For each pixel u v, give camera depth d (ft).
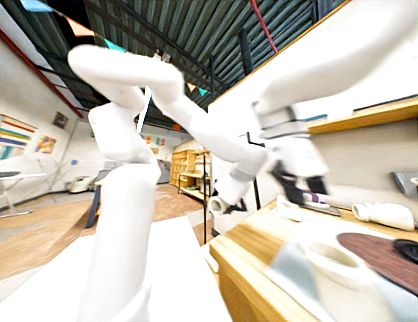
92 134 11.516
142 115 8.914
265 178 2.581
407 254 0.640
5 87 4.831
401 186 1.249
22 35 5.071
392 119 1.316
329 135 1.844
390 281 0.588
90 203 6.799
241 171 0.871
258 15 3.811
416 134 1.274
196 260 0.769
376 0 0.332
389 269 0.606
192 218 4.835
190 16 4.568
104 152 0.645
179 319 0.476
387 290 0.546
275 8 4.400
